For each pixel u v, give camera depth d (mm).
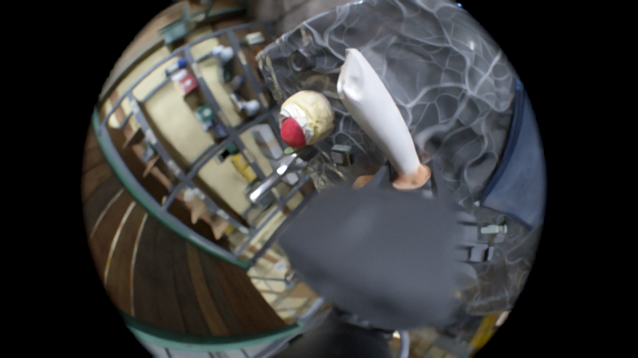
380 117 100
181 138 874
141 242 351
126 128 344
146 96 398
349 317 64
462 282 153
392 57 76
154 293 217
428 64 59
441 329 2807
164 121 679
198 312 390
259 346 1878
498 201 60
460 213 56
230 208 1498
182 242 823
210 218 1290
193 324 280
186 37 372
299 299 3965
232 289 911
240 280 1175
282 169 211
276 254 2222
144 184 527
